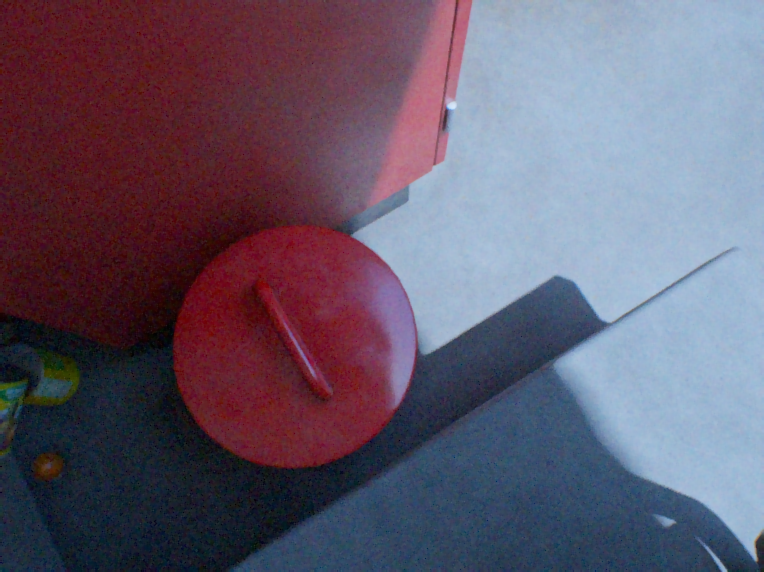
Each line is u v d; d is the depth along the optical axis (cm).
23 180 43.2
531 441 60.3
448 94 69.5
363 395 60.0
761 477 59.3
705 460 59.7
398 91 62.0
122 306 70.3
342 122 61.2
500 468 59.7
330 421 59.5
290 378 60.2
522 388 61.5
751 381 61.4
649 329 62.7
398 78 59.7
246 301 62.1
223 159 55.1
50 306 61.0
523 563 57.8
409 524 58.7
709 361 61.9
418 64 59.5
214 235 67.4
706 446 60.0
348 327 61.4
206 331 61.6
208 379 60.5
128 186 50.7
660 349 62.2
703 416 60.7
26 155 41.2
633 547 58.0
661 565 57.7
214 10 39.2
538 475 59.6
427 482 59.5
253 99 49.7
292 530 58.9
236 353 60.9
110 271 61.5
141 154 48.0
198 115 47.6
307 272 62.8
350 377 60.3
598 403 61.1
